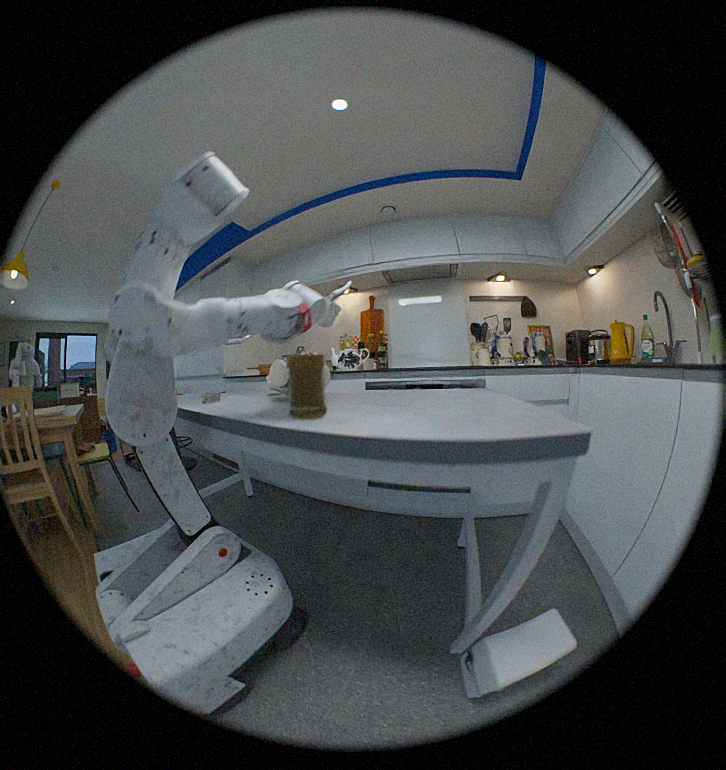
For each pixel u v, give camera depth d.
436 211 1.078
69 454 0.315
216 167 0.183
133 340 0.185
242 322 0.329
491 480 0.211
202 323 0.275
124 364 0.212
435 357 1.531
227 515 1.006
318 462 0.307
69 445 0.328
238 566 0.360
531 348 0.821
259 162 0.655
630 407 0.272
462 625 0.307
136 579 0.157
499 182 0.660
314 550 0.816
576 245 0.604
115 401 0.194
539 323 1.193
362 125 0.493
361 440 0.267
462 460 0.218
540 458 0.177
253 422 0.347
